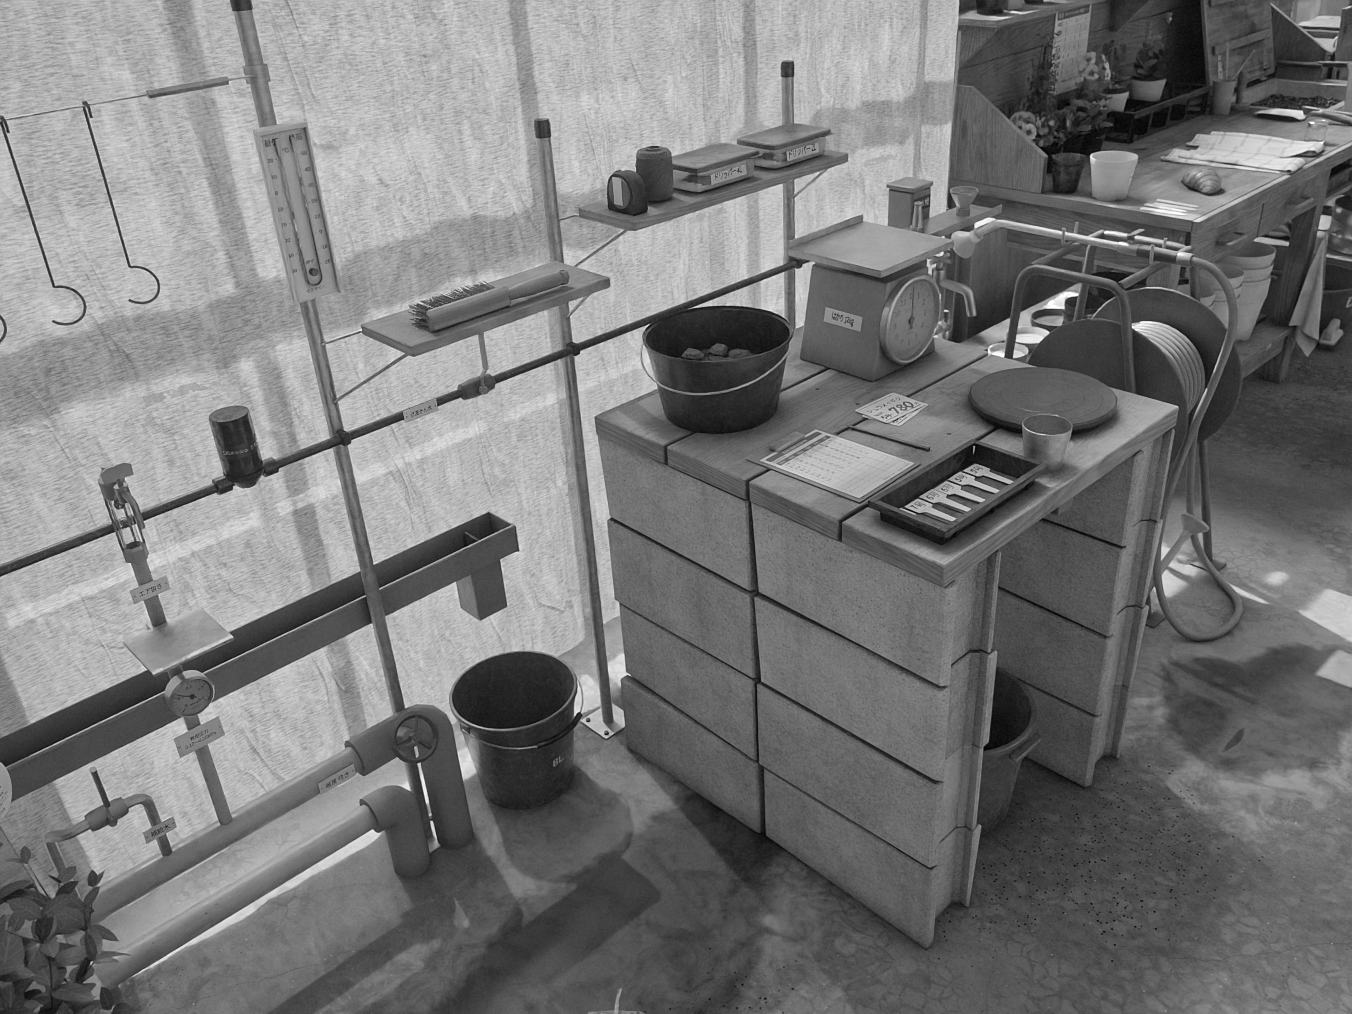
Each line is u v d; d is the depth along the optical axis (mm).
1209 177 3136
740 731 2211
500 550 2261
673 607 2222
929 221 2630
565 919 2153
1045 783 2383
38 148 1627
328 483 2117
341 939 2144
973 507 1785
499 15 2045
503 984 2038
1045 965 2007
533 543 2517
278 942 2146
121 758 2016
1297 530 3148
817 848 2177
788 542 1900
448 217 2120
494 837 2343
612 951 2085
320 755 2298
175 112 1725
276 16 1779
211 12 1720
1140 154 3537
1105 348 2680
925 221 2632
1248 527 3175
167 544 1946
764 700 2113
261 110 1648
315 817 2422
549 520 2514
